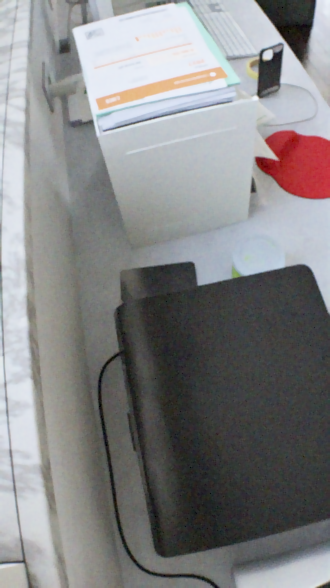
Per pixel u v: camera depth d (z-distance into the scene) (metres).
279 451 0.584
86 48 0.735
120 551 0.671
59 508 0.466
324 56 2.299
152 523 0.560
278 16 2.404
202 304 0.691
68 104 1.122
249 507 0.555
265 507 0.553
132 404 0.645
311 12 2.380
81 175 1.026
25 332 0.427
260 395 0.620
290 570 0.479
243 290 0.694
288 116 1.052
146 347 0.669
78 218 0.970
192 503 0.565
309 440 0.585
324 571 0.418
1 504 0.356
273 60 0.996
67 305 0.760
